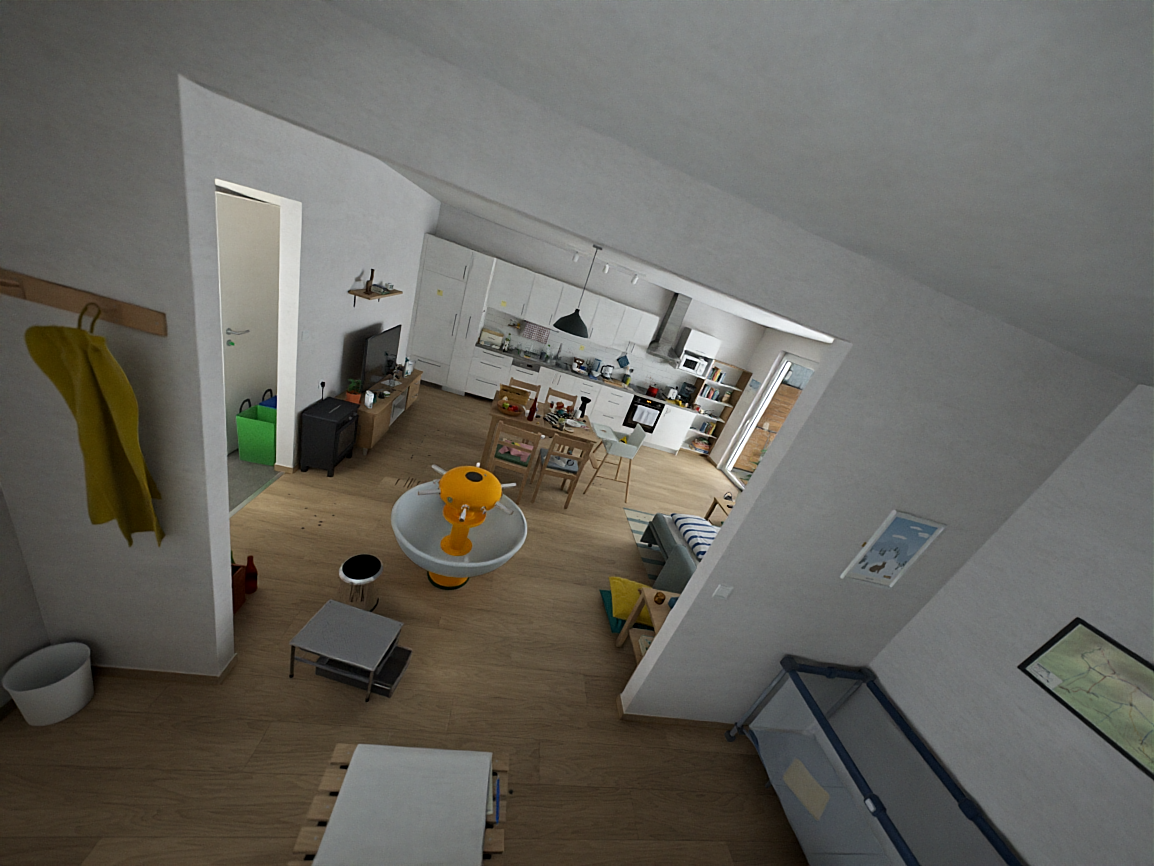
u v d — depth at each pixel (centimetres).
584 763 195.2
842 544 178.5
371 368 373.4
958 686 184.2
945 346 139.2
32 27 83.4
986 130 53.0
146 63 87.4
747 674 216.2
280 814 146.1
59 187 95.1
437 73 93.0
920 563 189.9
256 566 232.5
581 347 637.7
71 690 146.9
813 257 120.9
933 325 135.2
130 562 143.4
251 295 290.2
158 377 116.4
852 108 58.1
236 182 185.6
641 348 616.5
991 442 161.0
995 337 139.7
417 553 214.4
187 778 146.7
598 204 108.5
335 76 91.4
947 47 43.2
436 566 217.3
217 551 148.8
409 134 97.5
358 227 317.2
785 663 205.1
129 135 92.3
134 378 115.9
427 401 535.5
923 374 143.4
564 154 102.6
